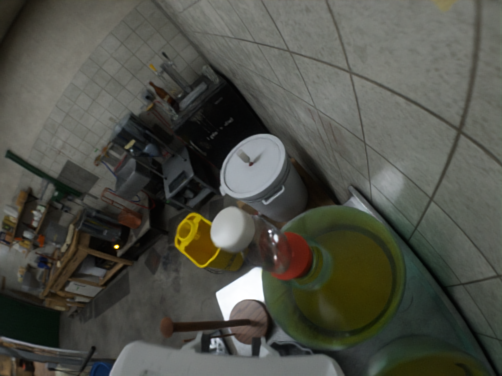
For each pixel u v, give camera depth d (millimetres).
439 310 352
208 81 1672
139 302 2152
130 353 133
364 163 402
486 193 125
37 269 2574
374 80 196
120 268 2699
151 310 1992
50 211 2004
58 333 3162
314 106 434
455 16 64
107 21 1238
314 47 250
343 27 171
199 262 1460
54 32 1053
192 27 977
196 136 1662
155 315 1929
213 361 146
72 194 2079
